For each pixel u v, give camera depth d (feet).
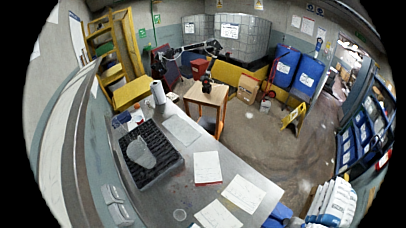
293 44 6.512
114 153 1.920
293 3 4.263
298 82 6.363
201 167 2.006
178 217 1.325
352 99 4.378
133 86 4.003
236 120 6.639
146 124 2.549
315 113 6.933
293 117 5.230
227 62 7.976
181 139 2.459
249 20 4.897
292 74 6.752
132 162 1.855
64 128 0.245
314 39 4.899
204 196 1.627
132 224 0.778
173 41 10.250
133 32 4.536
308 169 4.052
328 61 4.845
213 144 2.381
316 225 1.165
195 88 4.348
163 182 1.771
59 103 0.423
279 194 1.514
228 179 1.844
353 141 2.793
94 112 1.926
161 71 2.871
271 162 4.694
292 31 5.921
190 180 1.835
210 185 1.761
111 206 0.672
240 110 7.226
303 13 4.262
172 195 1.610
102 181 0.938
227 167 2.013
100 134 1.778
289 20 5.510
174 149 2.119
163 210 1.387
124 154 1.943
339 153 3.769
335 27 2.836
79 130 0.286
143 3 5.700
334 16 2.310
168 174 1.893
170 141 2.242
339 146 4.105
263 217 1.255
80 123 0.316
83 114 0.379
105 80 3.550
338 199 1.225
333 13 2.209
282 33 6.649
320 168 3.879
